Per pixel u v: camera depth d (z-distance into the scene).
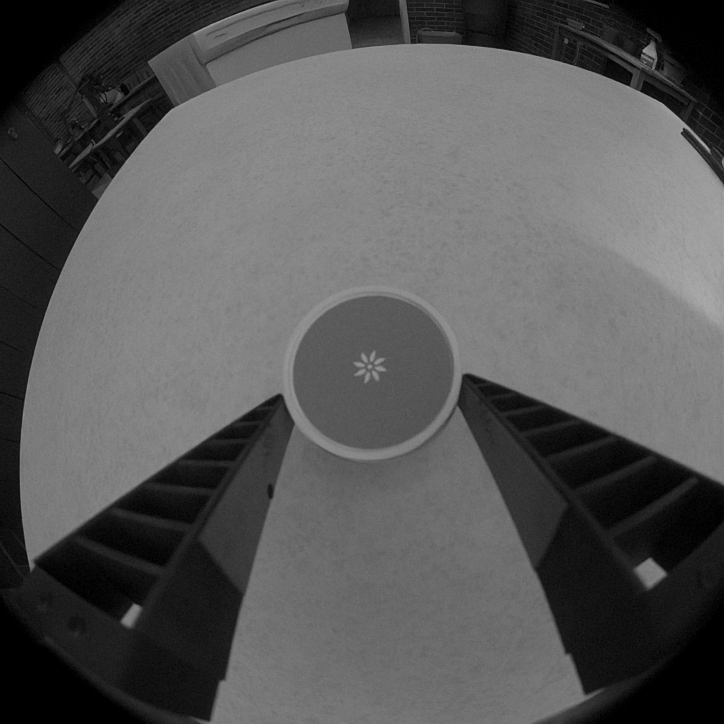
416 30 1.797
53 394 0.193
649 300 0.137
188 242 0.212
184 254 0.208
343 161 0.214
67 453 0.167
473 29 1.487
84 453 0.164
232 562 0.051
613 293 0.144
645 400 0.120
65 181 0.347
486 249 0.166
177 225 0.225
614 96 0.251
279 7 0.431
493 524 0.118
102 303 0.214
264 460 0.083
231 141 0.269
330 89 0.286
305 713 0.083
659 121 0.224
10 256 0.267
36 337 0.379
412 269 0.168
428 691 0.085
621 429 0.119
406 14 1.591
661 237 0.150
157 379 0.172
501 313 0.152
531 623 0.093
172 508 0.059
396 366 0.103
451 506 0.125
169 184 0.263
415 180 0.194
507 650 0.089
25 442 0.185
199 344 0.175
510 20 1.354
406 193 0.191
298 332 0.113
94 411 0.175
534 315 0.148
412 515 0.126
